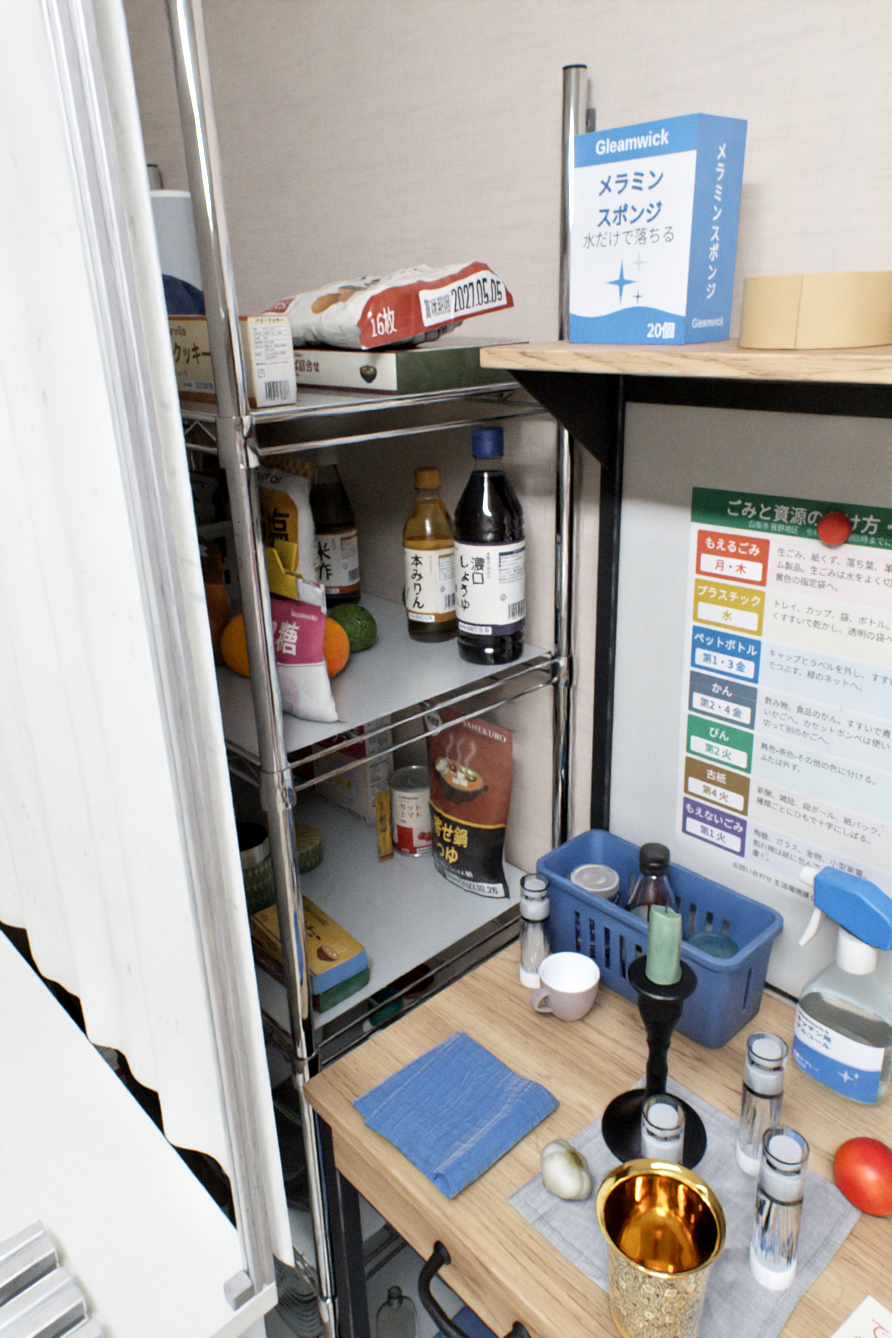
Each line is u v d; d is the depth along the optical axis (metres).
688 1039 0.992
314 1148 1.051
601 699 1.115
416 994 1.404
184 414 0.822
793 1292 0.746
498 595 1.082
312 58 1.219
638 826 1.140
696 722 1.033
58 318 0.658
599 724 1.129
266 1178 0.823
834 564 0.869
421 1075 0.945
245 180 1.389
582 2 0.927
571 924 1.074
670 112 0.892
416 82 1.104
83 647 0.821
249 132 1.352
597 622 1.087
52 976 1.212
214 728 0.657
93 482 0.697
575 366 0.788
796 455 0.867
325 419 1.409
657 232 0.784
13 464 0.831
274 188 1.346
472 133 1.065
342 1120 0.907
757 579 0.931
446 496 1.261
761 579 0.927
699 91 0.867
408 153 1.143
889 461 0.810
